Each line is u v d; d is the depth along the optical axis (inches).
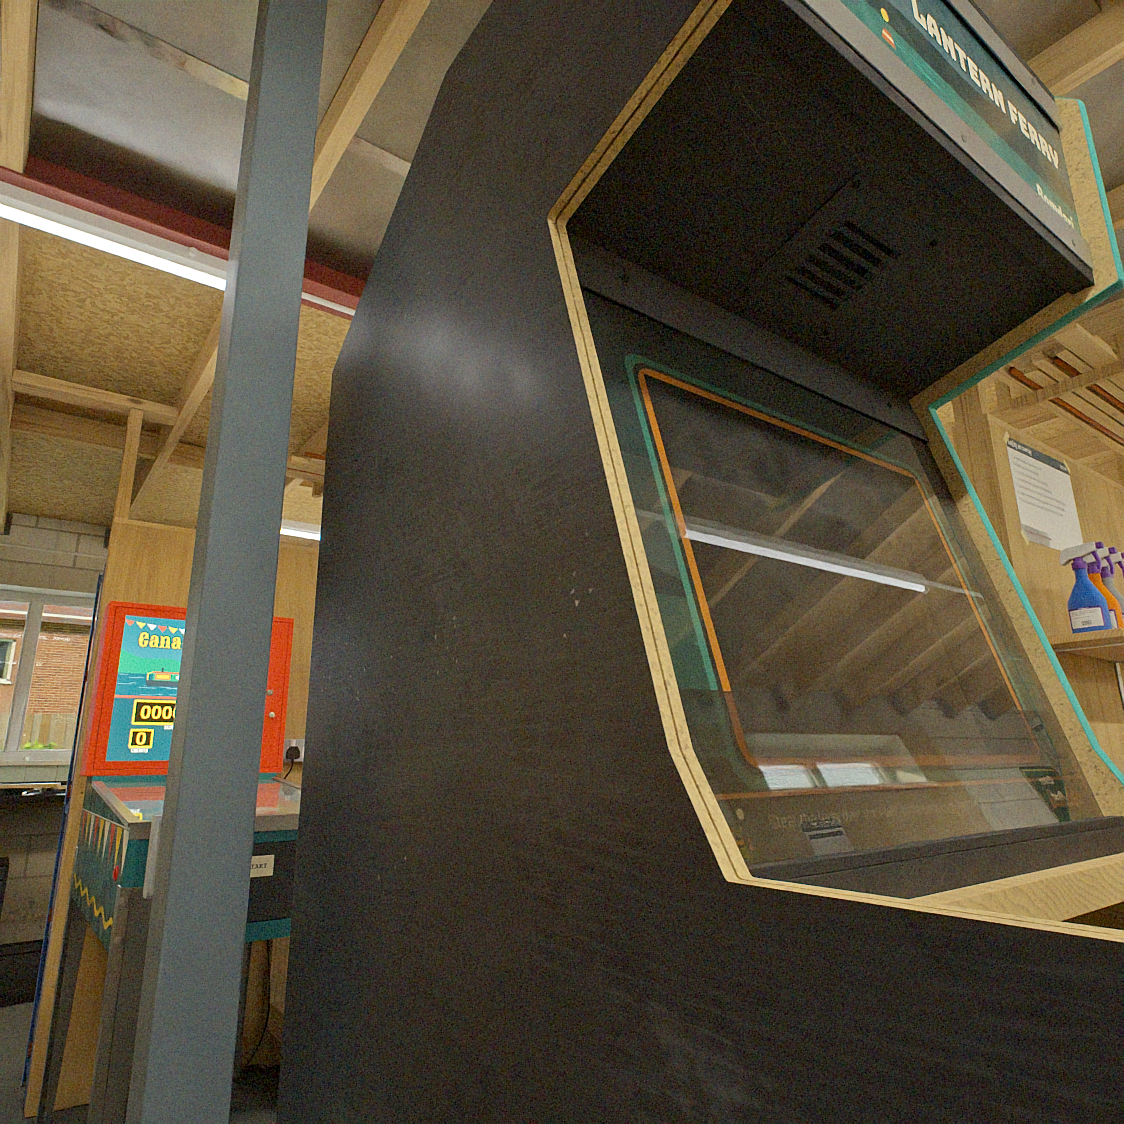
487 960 19.49
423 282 29.83
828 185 24.36
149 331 105.03
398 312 31.63
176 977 29.11
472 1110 19.08
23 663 179.44
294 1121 28.24
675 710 15.99
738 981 13.17
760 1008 12.74
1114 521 97.47
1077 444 140.44
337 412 36.46
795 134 22.54
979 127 25.96
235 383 35.44
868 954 11.36
